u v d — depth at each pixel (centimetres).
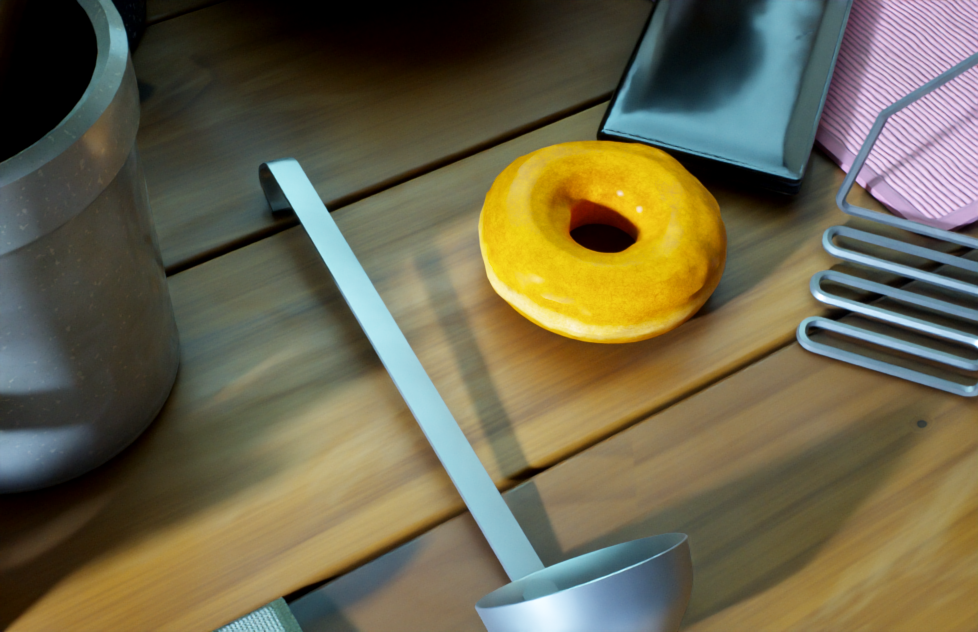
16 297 39.0
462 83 62.0
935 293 54.2
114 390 45.0
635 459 48.3
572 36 64.6
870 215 56.1
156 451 47.9
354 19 65.0
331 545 45.6
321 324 52.1
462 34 64.5
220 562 45.1
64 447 45.0
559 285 49.6
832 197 57.8
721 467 48.2
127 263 42.5
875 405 50.3
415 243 55.2
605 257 50.2
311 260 54.4
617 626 38.0
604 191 53.4
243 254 54.5
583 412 49.7
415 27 64.7
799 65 60.9
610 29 65.1
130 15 61.8
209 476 47.3
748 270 54.8
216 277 53.6
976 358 52.0
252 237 55.3
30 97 45.8
